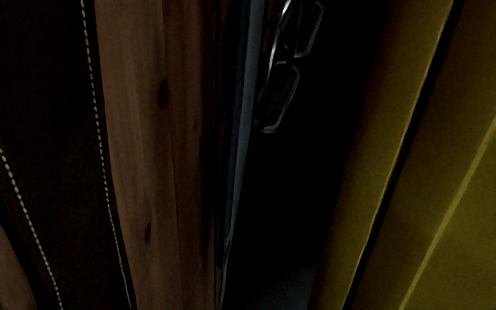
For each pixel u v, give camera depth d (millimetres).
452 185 402
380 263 512
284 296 1396
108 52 407
